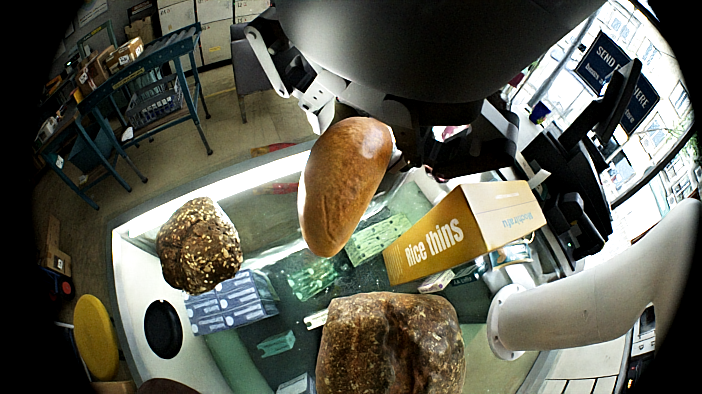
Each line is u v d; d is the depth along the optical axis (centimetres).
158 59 51.3
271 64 8.4
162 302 11.4
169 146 113.4
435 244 13.6
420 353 10.7
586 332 7.5
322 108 12.7
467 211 10.6
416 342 11.4
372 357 10.5
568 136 37.4
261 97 168.4
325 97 8.7
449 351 11.2
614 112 17.5
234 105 154.7
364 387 9.1
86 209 53.8
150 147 106.6
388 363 10.0
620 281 6.1
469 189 11.2
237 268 17.1
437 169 11.2
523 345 14.6
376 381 9.1
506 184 12.7
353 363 10.5
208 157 119.5
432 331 12.5
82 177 41.8
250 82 118.1
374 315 13.4
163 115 81.2
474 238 10.0
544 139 40.5
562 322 10.7
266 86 128.9
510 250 26.1
